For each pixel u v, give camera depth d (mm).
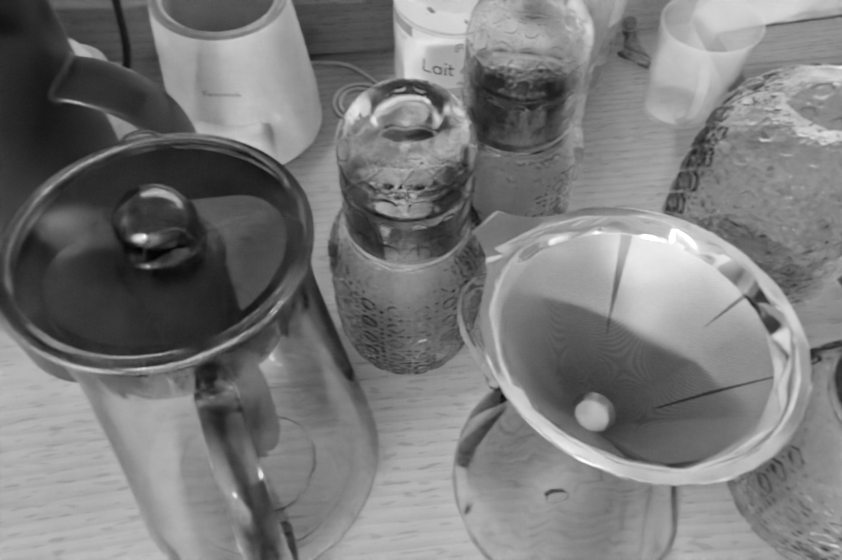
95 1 633
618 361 341
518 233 307
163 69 538
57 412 468
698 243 307
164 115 351
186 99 536
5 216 346
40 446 455
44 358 453
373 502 434
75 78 334
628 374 340
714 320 308
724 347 302
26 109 320
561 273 320
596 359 344
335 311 515
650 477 245
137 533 424
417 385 480
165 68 532
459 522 428
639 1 686
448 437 459
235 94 523
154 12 504
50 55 326
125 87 341
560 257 317
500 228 310
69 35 647
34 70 318
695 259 310
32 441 457
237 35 495
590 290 328
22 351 494
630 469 246
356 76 670
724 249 303
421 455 451
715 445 267
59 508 433
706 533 428
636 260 321
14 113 317
